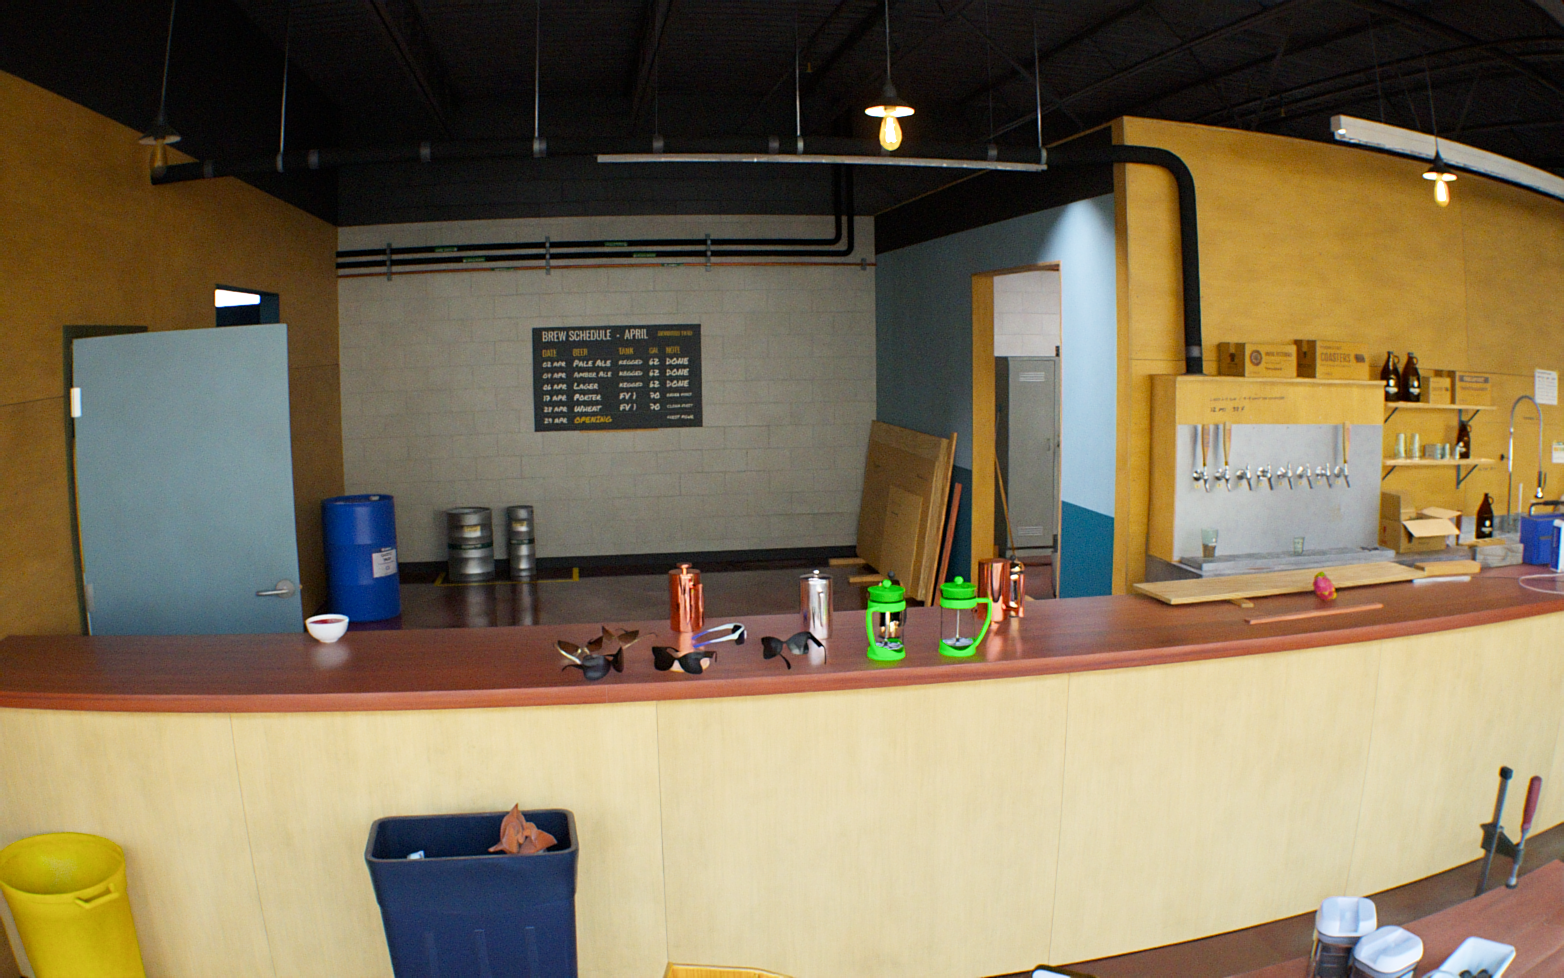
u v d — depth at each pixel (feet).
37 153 11.923
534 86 31.824
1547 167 23.621
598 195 33.994
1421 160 37.760
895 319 33.571
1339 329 19.710
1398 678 12.210
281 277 26.147
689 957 11.237
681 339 34.908
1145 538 19.578
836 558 35.580
